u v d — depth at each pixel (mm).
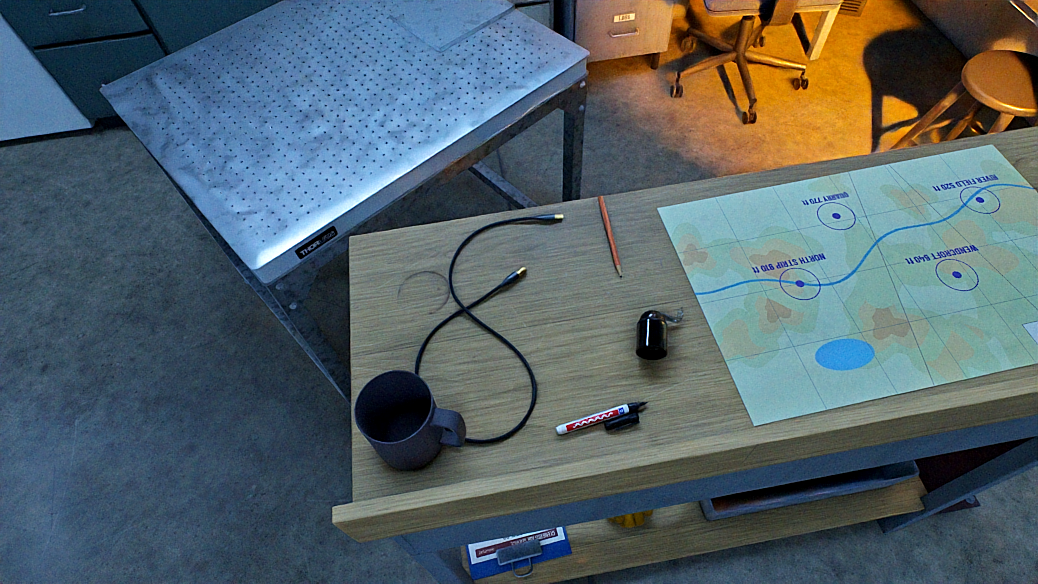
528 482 622
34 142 2524
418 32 1459
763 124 2385
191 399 1834
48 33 2125
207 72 1430
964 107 2386
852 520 1350
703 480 755
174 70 1441
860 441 697
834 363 761
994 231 863
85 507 1666
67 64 2227
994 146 957
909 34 2658
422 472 709
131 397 1847
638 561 1324
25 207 2316
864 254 851
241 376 1870
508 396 758
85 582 1559
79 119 2457
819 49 2550
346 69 1412
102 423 1803
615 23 2340
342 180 1212
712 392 748
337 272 2076
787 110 2423
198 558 1579
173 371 1890
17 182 2395
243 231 1149
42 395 1865
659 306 821
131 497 1676
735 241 874
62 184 2377
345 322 1962
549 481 622
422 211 2213
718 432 720
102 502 1672
